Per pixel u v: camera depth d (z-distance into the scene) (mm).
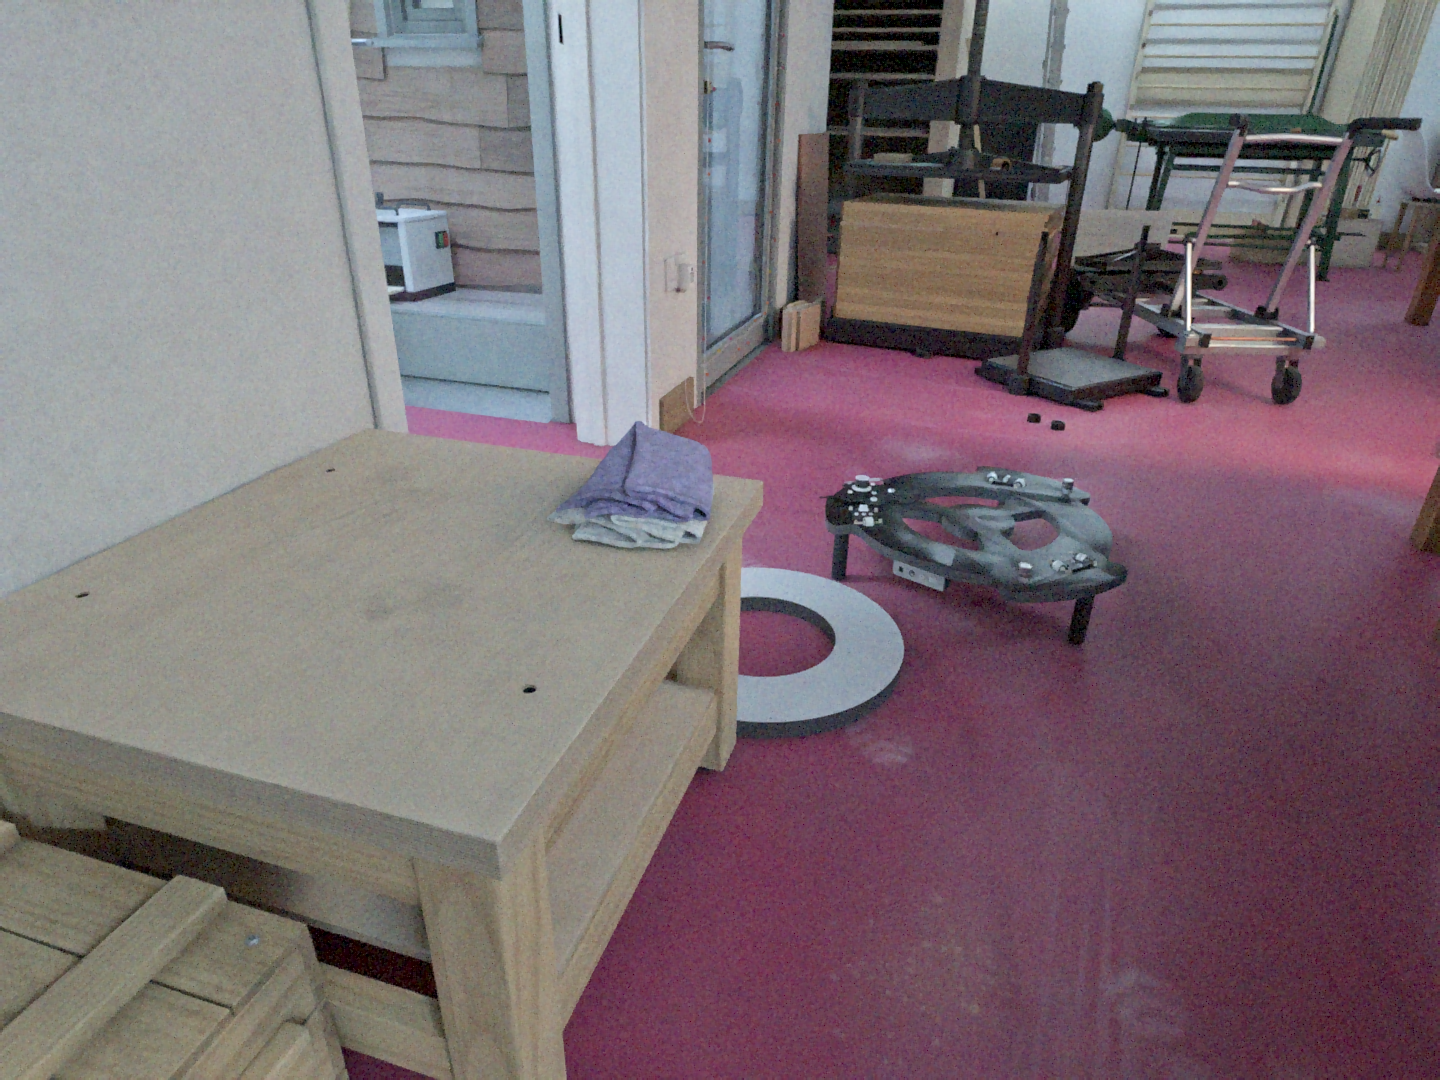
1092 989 968
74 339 890
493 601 844
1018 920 1049
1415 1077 886
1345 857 1150
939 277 3405
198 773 634
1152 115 6948
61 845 828
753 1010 936
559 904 860
